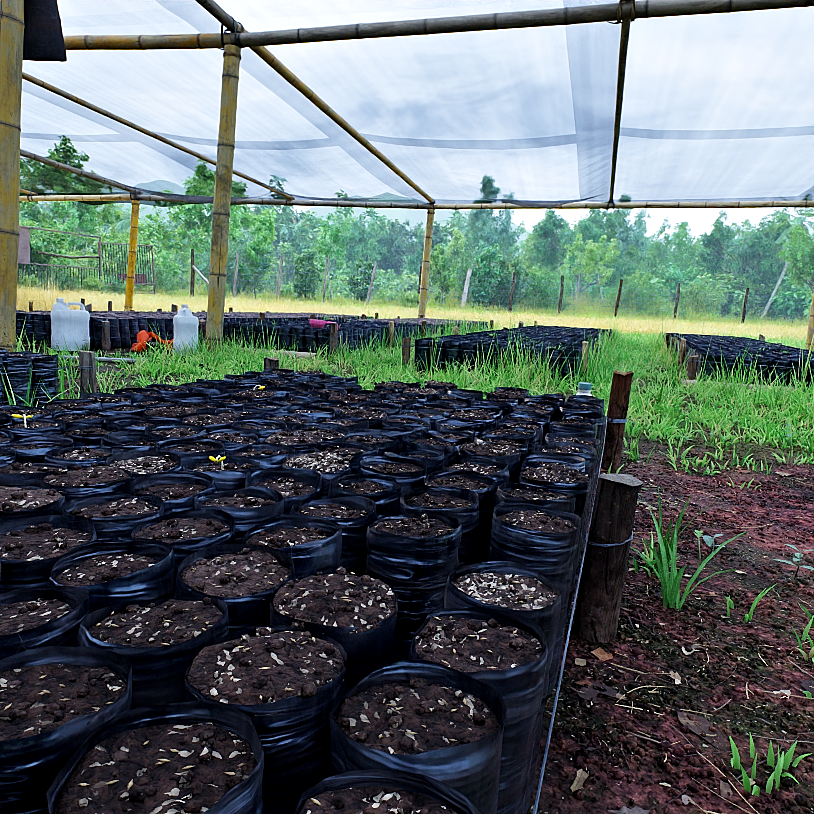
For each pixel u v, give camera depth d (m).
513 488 0.822
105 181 8.724
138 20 4.170
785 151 6.161
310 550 0.575
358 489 0.800
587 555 0.825
